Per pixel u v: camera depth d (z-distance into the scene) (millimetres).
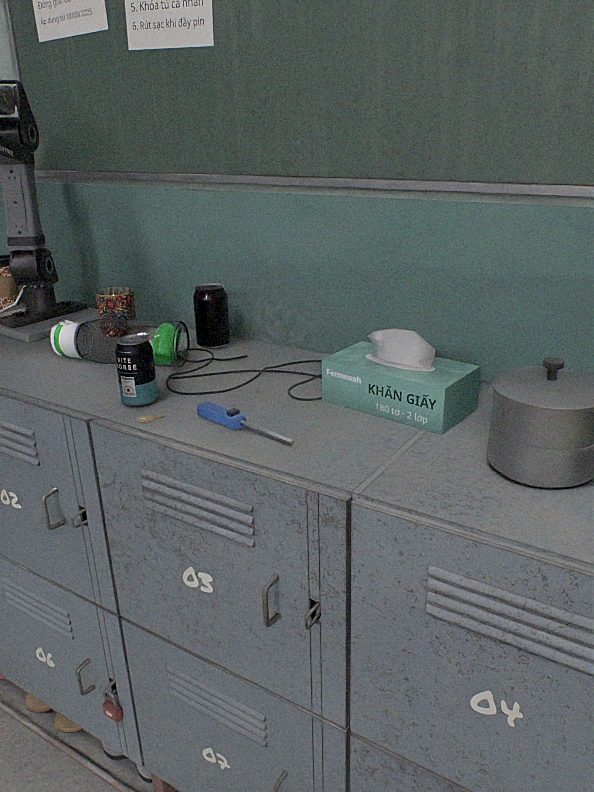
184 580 1027
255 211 1277
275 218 1258
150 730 1244
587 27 882
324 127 1133
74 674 1336
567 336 1040
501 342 1101
